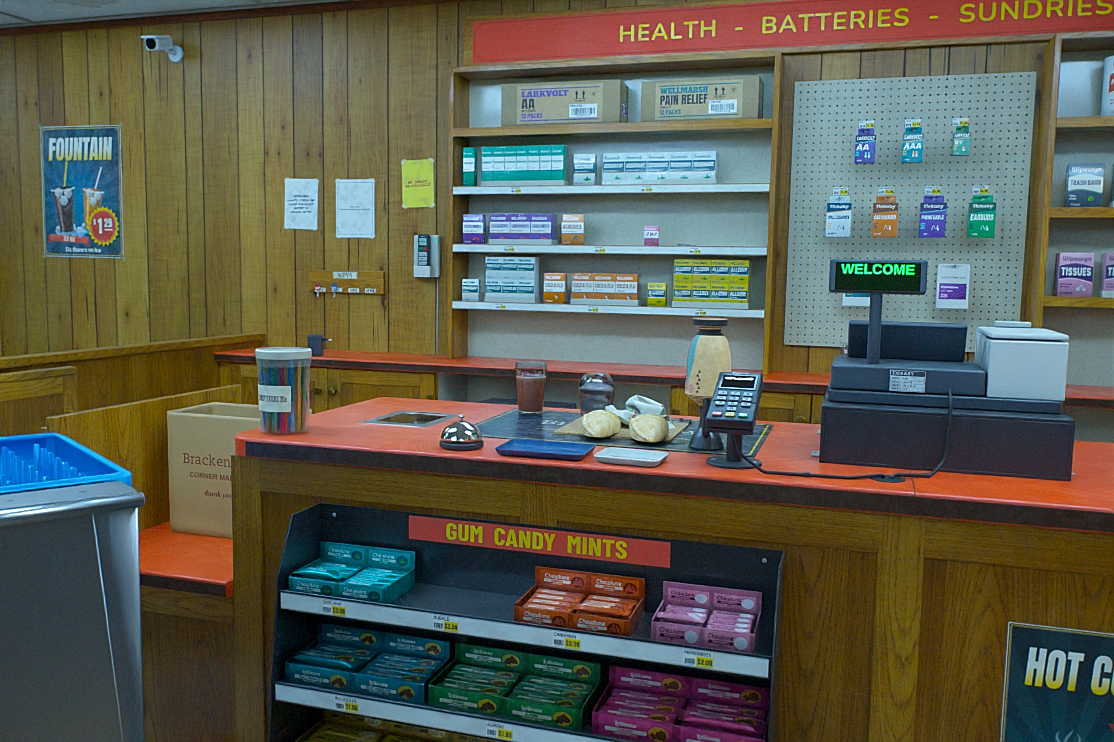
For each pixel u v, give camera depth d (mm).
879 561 1552
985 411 1676
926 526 1525
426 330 3961
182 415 2242
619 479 1654
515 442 1838
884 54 3324
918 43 3260
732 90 3340
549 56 3659
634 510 1671
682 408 3336
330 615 1707
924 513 1505
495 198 3803
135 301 4398
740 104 3336
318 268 4089
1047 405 1651
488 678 1699
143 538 2227
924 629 1546
